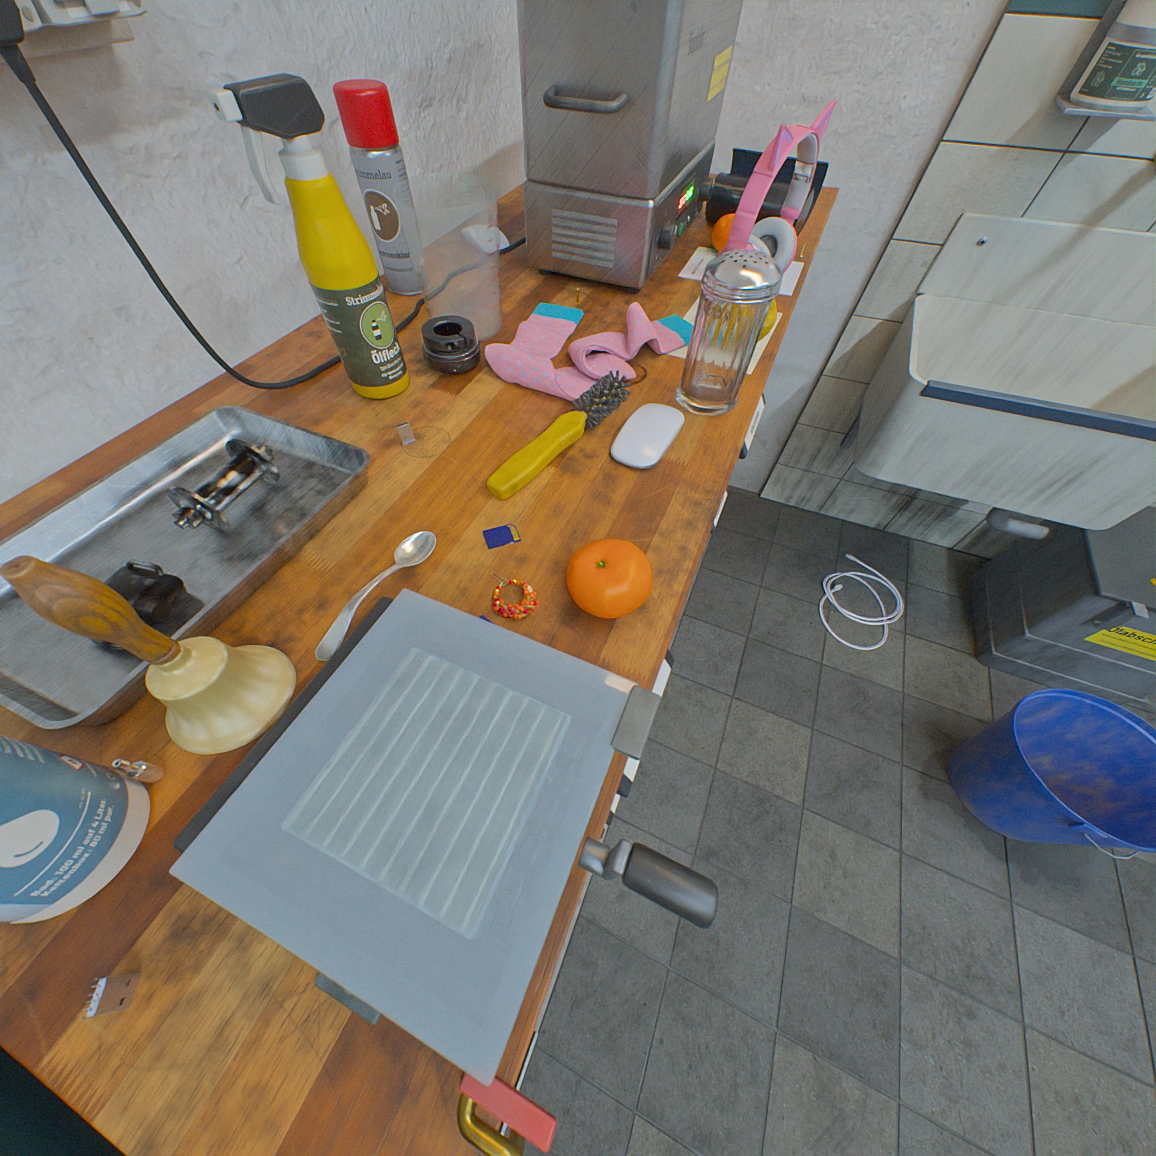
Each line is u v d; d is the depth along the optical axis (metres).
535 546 0.424
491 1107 0.199
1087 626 1.060
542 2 0.525
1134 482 0.849
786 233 0.664
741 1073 0.820
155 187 0.511
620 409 0.548
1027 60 0.802
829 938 0.926
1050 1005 0.877
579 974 0.891
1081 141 0.840
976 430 0.880
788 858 1.002
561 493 0.465
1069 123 0.831
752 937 0.925
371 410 0.543
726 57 0.682
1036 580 1.175
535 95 0.584
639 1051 0.834
